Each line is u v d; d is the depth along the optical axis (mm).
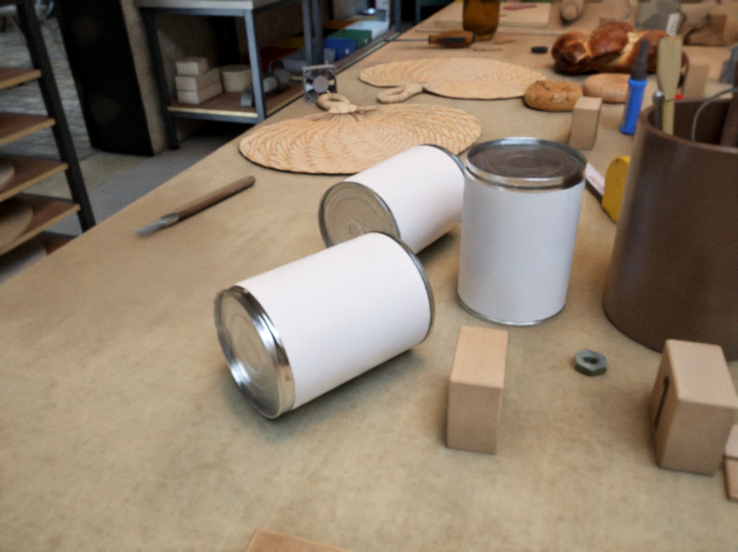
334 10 4843
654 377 391
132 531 306
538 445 345
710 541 291
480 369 327
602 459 335
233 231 584
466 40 1253
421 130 813
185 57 3205
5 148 3252
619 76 932
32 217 1841
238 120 2938
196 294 491
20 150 3222
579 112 724
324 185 673
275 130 831
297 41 4116
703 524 299
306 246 554
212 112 2966
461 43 1256
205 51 3361
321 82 946
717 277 370
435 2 5303
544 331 436
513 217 399
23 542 302
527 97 891
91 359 424
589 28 1416
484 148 444
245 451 348
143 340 441
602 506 310
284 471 335
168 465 341
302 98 977
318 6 3249
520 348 420
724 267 366
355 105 934
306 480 329
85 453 351
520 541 294
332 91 966
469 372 325
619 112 865
